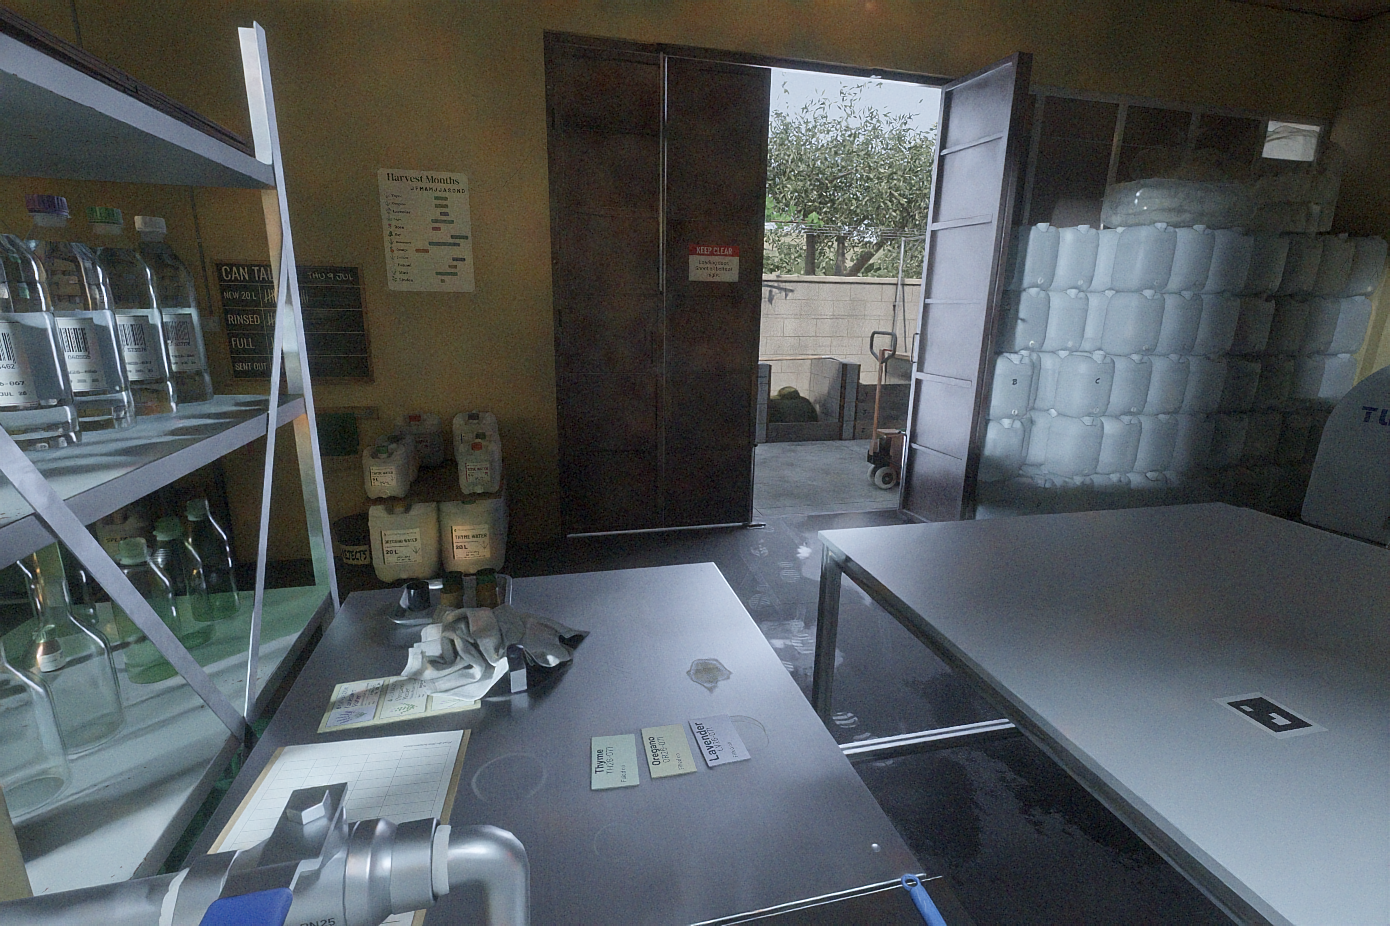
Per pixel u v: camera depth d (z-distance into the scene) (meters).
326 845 0.207
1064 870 1.649
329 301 3.209
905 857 0.655
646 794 0.732
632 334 3.688
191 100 2.893
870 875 0.634
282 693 2.314
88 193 2.885
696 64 3.394
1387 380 2.951
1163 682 0.980
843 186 8.463
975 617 1.173
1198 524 1.705
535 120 3.247
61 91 0.547
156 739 0.777
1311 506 3.287
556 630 1.022
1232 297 3.951
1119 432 3.952
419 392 3.428
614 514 3.929
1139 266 3.733
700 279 3.706
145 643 0.987
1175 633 1.129
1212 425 4.108
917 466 4.194
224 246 3.057
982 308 3.525
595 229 3.501
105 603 1.110
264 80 0.970
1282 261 3.933
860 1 3.487
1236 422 4.154
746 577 3.360
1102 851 1.709
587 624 1.111
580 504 3.861
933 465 4.041
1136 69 3.982
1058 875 1.634
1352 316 4.199
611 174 3.453
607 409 3.760
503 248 3.356
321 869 0.213
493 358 3.477
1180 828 0.705
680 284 3.685
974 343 3.640
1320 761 0.814
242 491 3.337
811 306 7.270
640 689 0.929
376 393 3.378
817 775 0.767
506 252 3.364
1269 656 1.060
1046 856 1.690
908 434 4.216
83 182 2.871
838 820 0.700
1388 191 4.168
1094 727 0.872
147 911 0.205
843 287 7.308
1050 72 3.850
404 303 3.306
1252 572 1.399
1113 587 1.310
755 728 0.849
